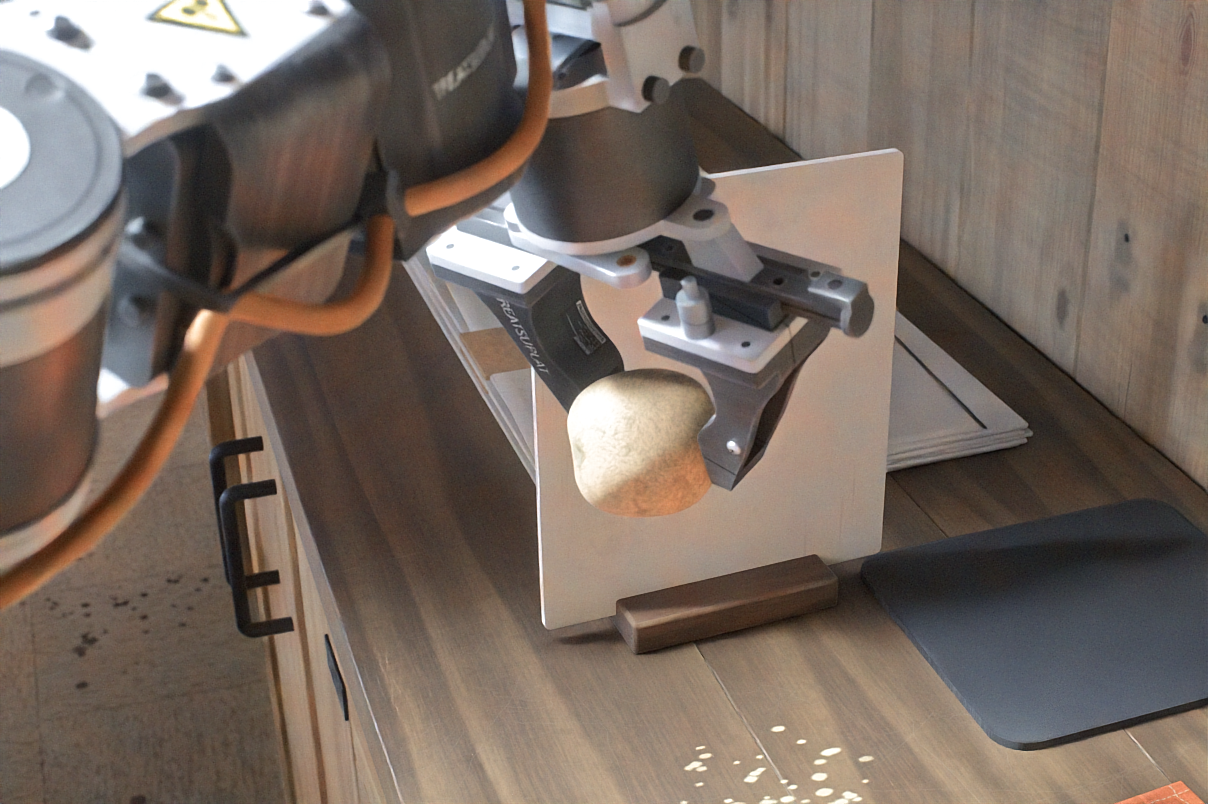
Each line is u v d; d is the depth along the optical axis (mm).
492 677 783
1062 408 1001
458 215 413
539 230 514
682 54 481
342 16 346
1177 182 906
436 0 390
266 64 330
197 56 326
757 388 502
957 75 1119
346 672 832
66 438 322
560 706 764
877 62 1227
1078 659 780
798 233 762
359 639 810
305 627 1218
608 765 728
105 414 363
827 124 1327
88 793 2092
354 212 379
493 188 417
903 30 1181
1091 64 967
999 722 742
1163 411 952
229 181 325
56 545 323
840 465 823
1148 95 919
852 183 762
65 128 300
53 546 323
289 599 1242
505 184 421
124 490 327
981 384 998
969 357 1061
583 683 779
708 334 507
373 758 781
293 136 335
